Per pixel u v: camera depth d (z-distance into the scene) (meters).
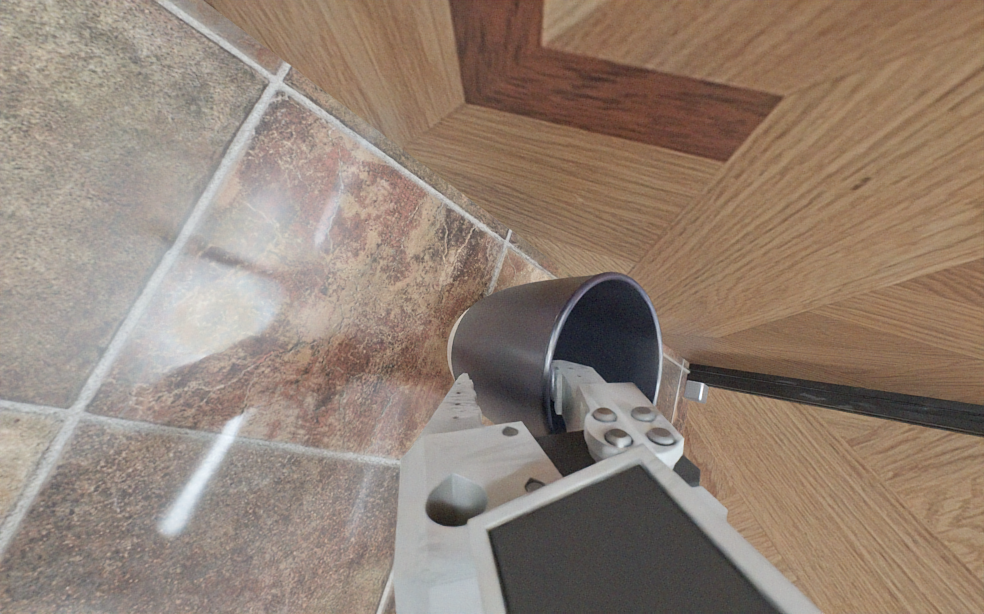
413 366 0.194
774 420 0.351
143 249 0.127
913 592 0.257
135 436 0.126
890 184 0.116
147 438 0.128
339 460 0.170
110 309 0.122
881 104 0.095
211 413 0.140
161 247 0.130
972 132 0.094
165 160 0.131
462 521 0.079
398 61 0.134
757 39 0.090
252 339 0.148
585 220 0.196
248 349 0.147
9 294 0.109
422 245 0.197
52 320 0.114
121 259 0.124
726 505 0.351
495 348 0.148
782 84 0.098
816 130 0.107
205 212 0.138
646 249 0.204
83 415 0.119
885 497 0.283
